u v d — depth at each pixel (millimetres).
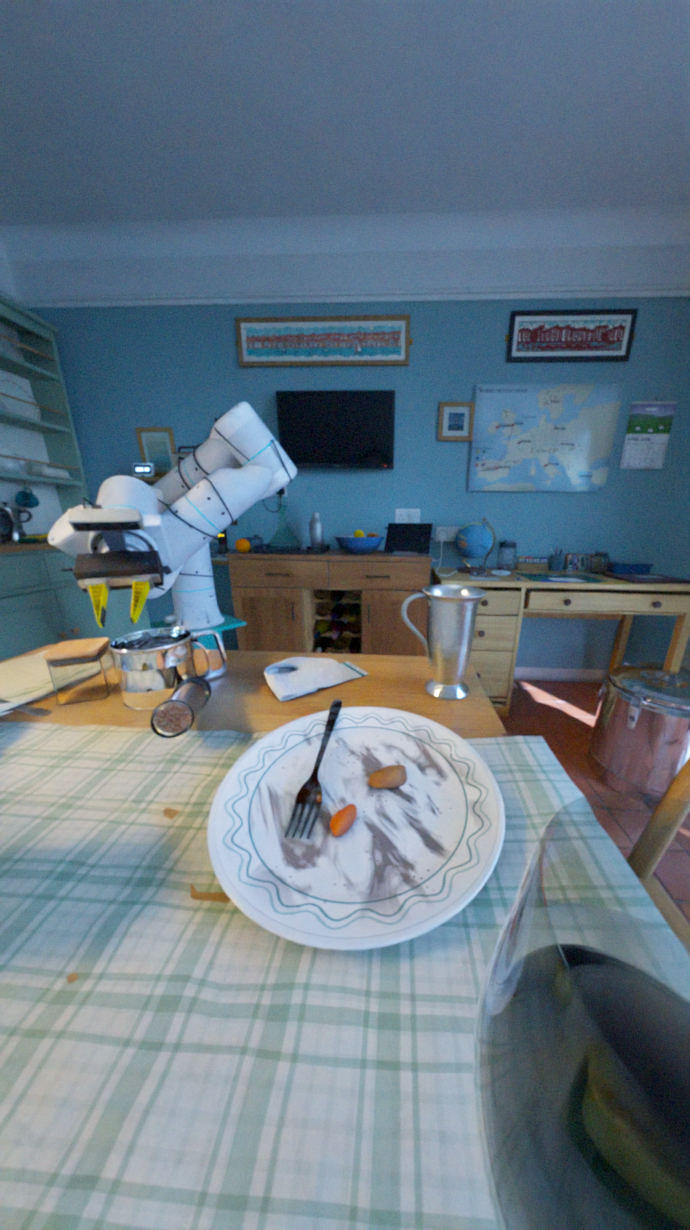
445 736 389
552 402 1762
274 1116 149
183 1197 132
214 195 1458
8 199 1488
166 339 1793
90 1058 166
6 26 964
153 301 1739
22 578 1455
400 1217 129
